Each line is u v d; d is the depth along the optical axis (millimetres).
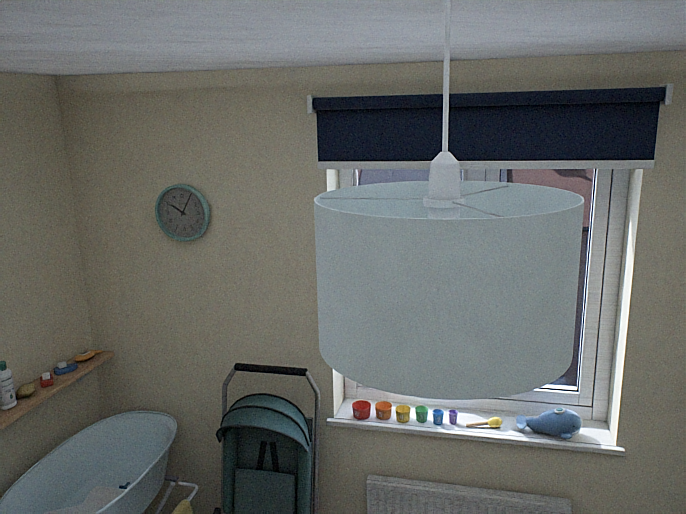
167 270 2517
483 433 2362
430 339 572
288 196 2312
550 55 1943
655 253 2058
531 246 559
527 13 1049
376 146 2136
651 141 1930
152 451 2602
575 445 2269
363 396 2653
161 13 961
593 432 2353
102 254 2571
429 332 570
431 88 2093
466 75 2056
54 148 2417
